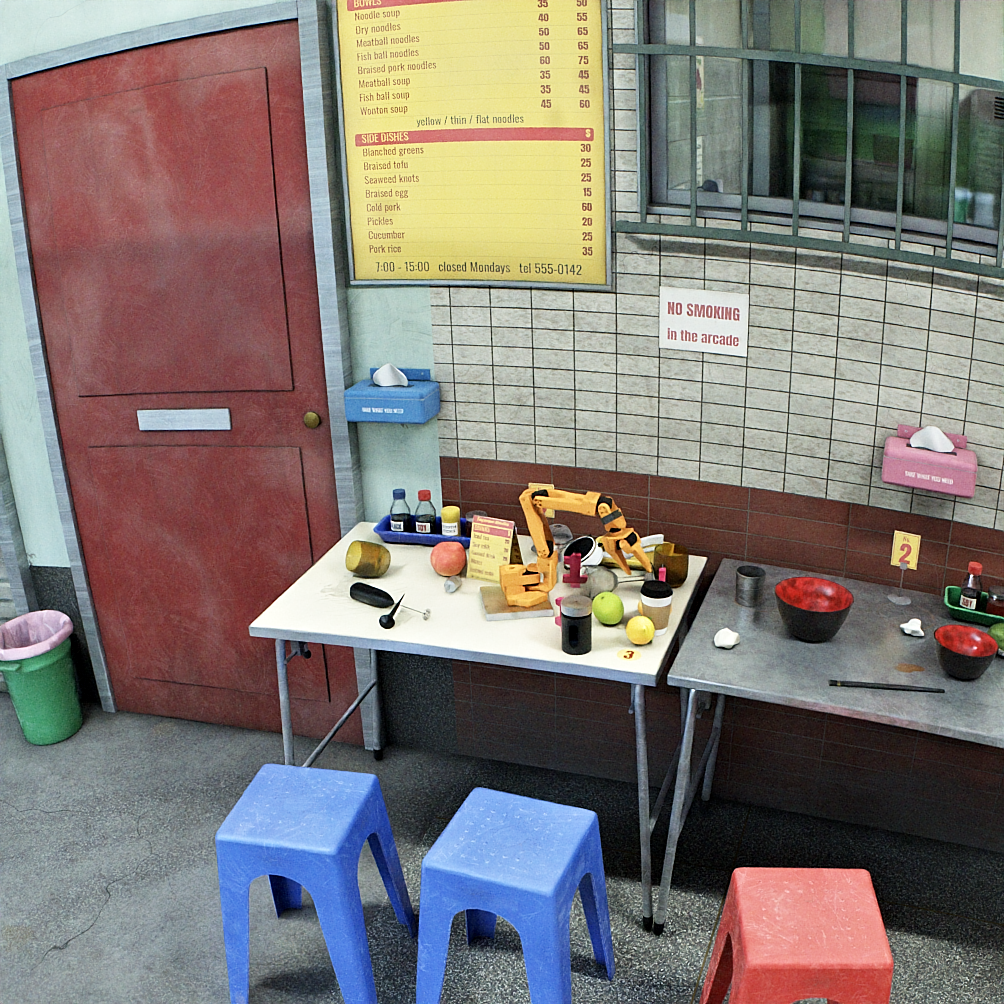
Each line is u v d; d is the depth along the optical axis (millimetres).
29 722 3475
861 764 2965
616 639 2397
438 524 2844
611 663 2321
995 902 2824
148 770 3394
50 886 2998
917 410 2331
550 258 2373
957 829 2981
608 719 3144
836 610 2405
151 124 2342
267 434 2863
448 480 2837
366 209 2410
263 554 3105
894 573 2604
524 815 2387
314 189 2365
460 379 2646
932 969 2654
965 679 2261
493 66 2092
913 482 2336
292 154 2329
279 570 3123
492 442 2732
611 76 2043
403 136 2262
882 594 2558
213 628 3325
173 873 3019
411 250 2453
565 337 2497
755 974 2052
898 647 2366
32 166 2492
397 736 3417
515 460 2745
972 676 2236
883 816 3040
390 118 2238
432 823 3139
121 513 3158
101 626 3465
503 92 2130
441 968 2419
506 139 2206
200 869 3027
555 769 3307
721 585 2588
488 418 2693
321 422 2796
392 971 2718
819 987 2062
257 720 3505
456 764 3345
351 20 2085
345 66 2170
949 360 2228
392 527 2808
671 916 2829
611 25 1960
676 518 2709
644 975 2681
